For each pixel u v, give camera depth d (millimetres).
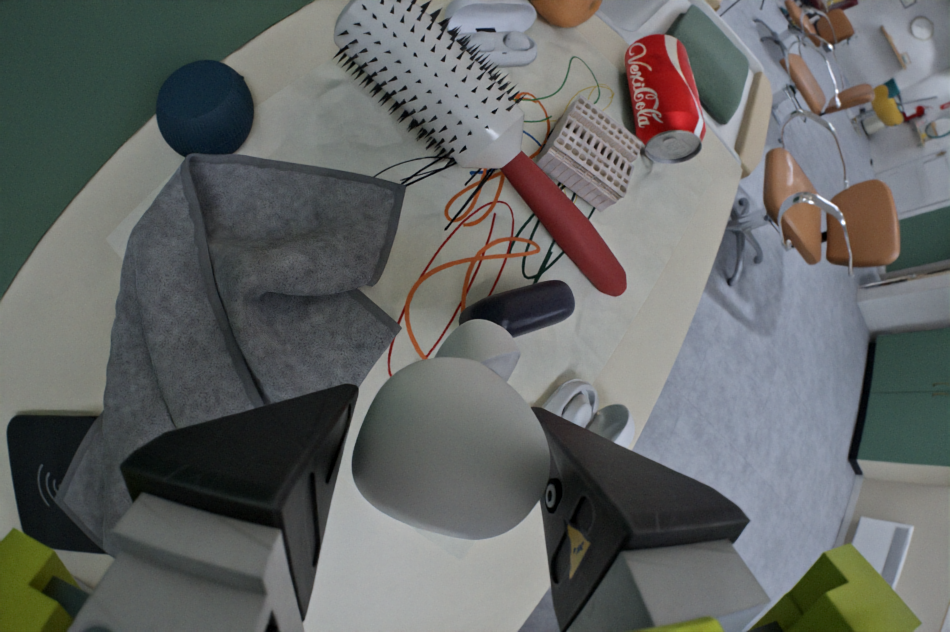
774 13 2998
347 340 205
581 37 311
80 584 126
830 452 1979
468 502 79
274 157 205
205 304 172
